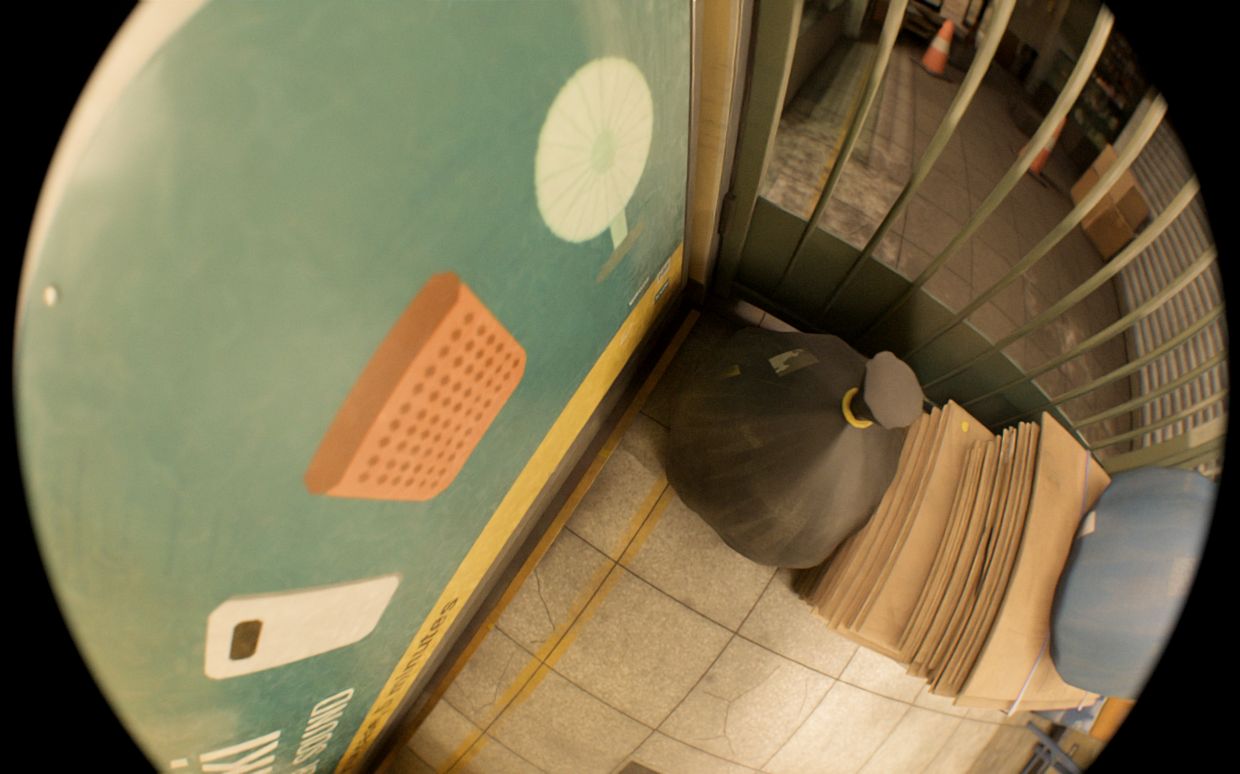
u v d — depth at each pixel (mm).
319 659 210
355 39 74
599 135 248
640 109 270
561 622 636
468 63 126
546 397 430
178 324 66
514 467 449
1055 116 97
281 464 141
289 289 114
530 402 398
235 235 79
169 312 60
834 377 342
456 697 580
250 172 72
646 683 573
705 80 333
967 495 354
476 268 222
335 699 250
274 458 135
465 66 126
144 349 52
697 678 565
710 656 580
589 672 592
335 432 173
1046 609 161
